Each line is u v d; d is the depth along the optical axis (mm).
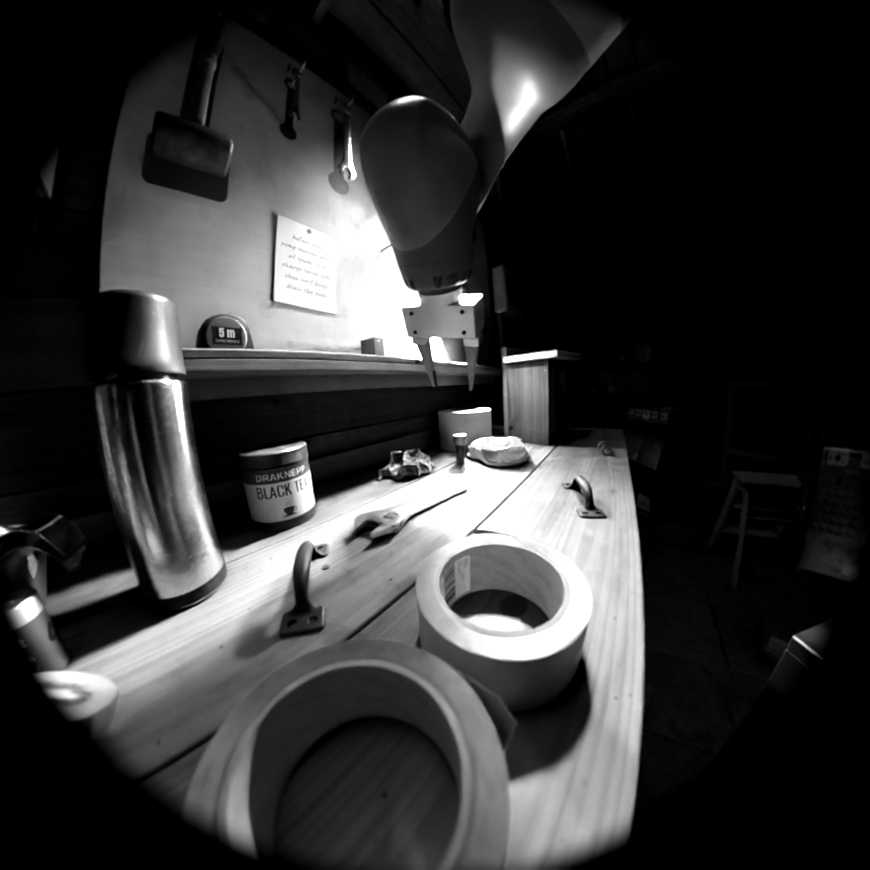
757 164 998
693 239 2077
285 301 402
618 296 2861
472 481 448
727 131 855
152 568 151
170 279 271
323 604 185
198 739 80
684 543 1288
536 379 663
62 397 203
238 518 335
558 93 145
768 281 1822
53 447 196
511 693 99
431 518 325
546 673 97
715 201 1458
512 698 99
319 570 228
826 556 493
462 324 336
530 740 86
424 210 231
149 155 216
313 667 96
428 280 292
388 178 215
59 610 130
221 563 204
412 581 211
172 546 161
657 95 784
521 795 65
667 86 725
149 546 150
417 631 159
